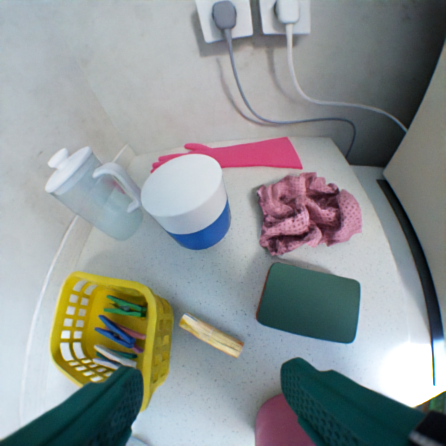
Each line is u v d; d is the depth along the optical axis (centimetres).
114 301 17.2
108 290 20.4
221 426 8.7
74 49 16.8
